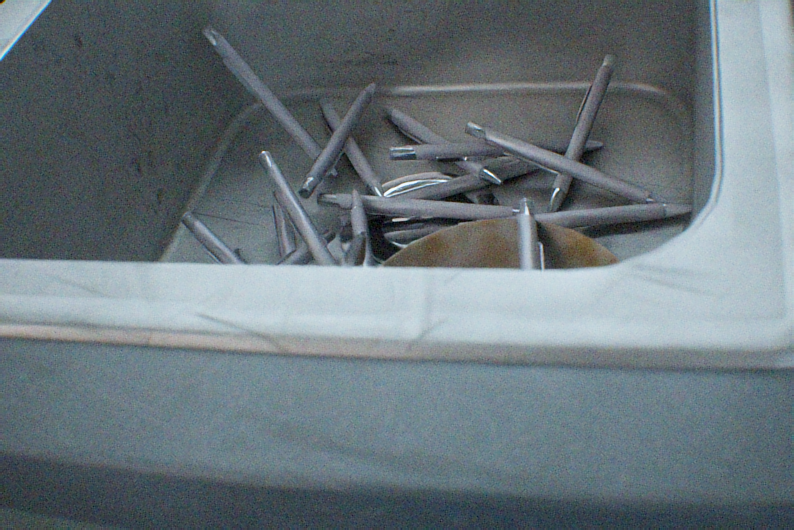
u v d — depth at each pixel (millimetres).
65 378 347
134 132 670
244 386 332
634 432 293
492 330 326
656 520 277
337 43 780
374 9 756
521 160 675
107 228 638
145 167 682
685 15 678
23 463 329
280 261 635
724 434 286
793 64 403
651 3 700
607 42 732
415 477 295
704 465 280
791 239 333
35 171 569
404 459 300
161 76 703
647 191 648
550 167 669
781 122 378
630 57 735
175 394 334
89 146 621
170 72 714
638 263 339
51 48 583
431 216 672
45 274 387
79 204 610
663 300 325
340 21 768
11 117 548
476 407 310
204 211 728
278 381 331
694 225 351
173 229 713
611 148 703
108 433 326
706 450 284
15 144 552
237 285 364
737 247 336
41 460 325
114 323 358
